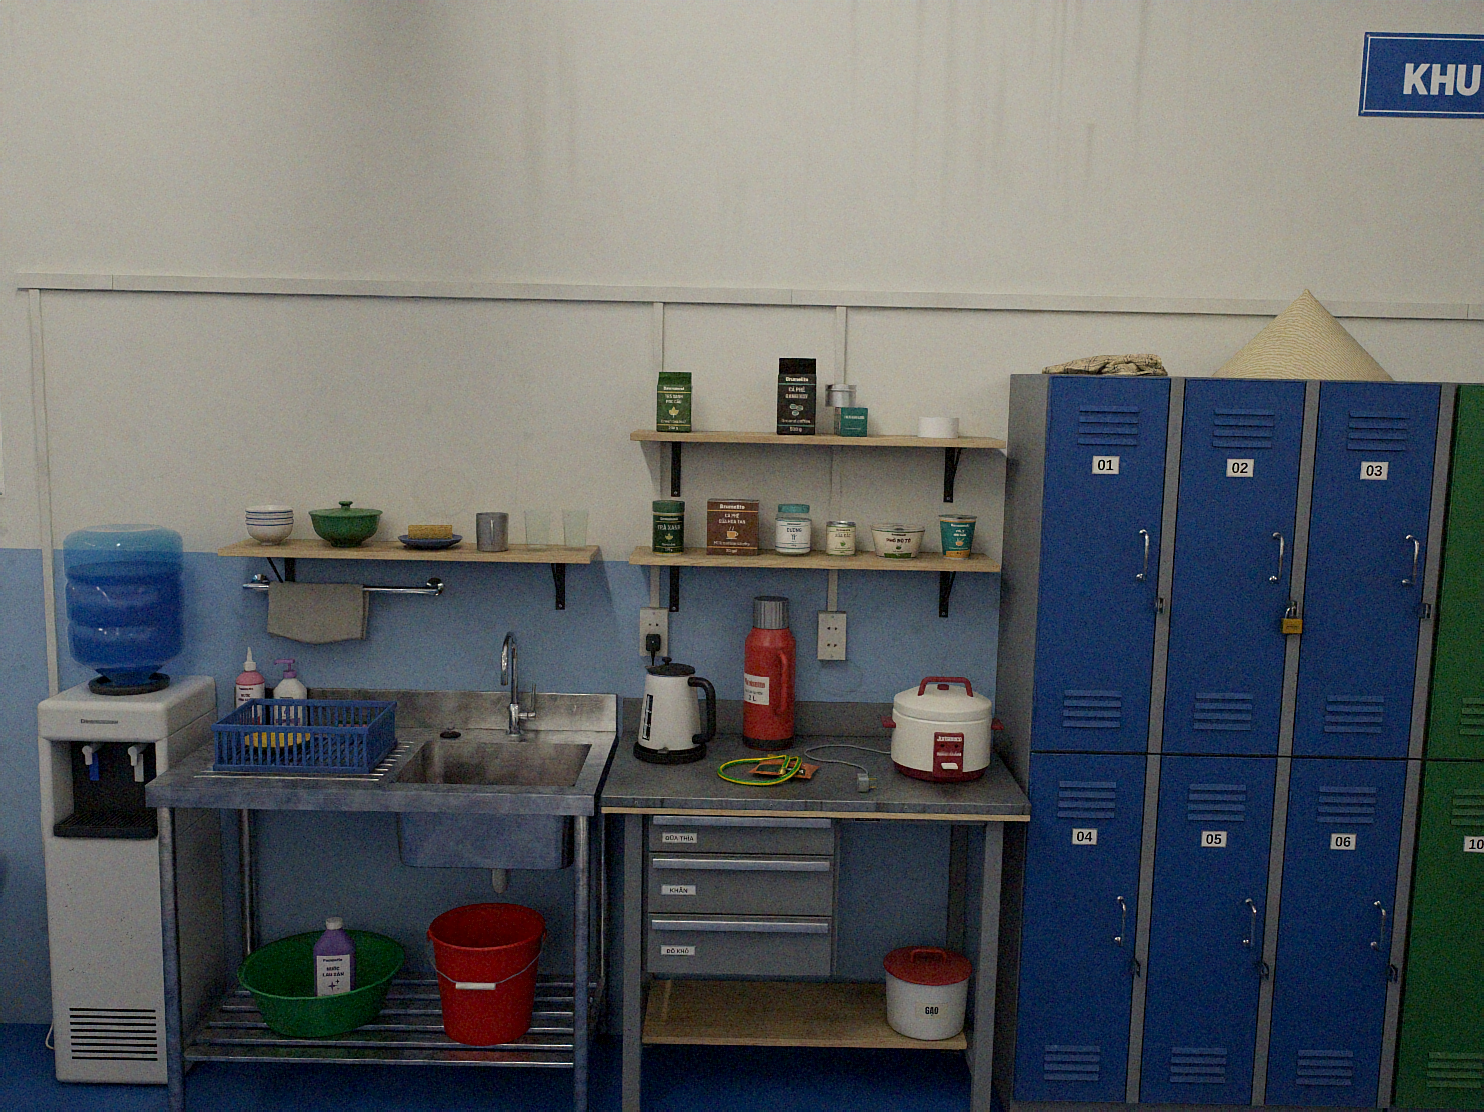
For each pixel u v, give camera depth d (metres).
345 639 3.461
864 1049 3.636
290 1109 3.283
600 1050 3.600
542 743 3.434
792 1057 3.585
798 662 3.548
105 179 3.378
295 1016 3.211
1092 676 3.092
